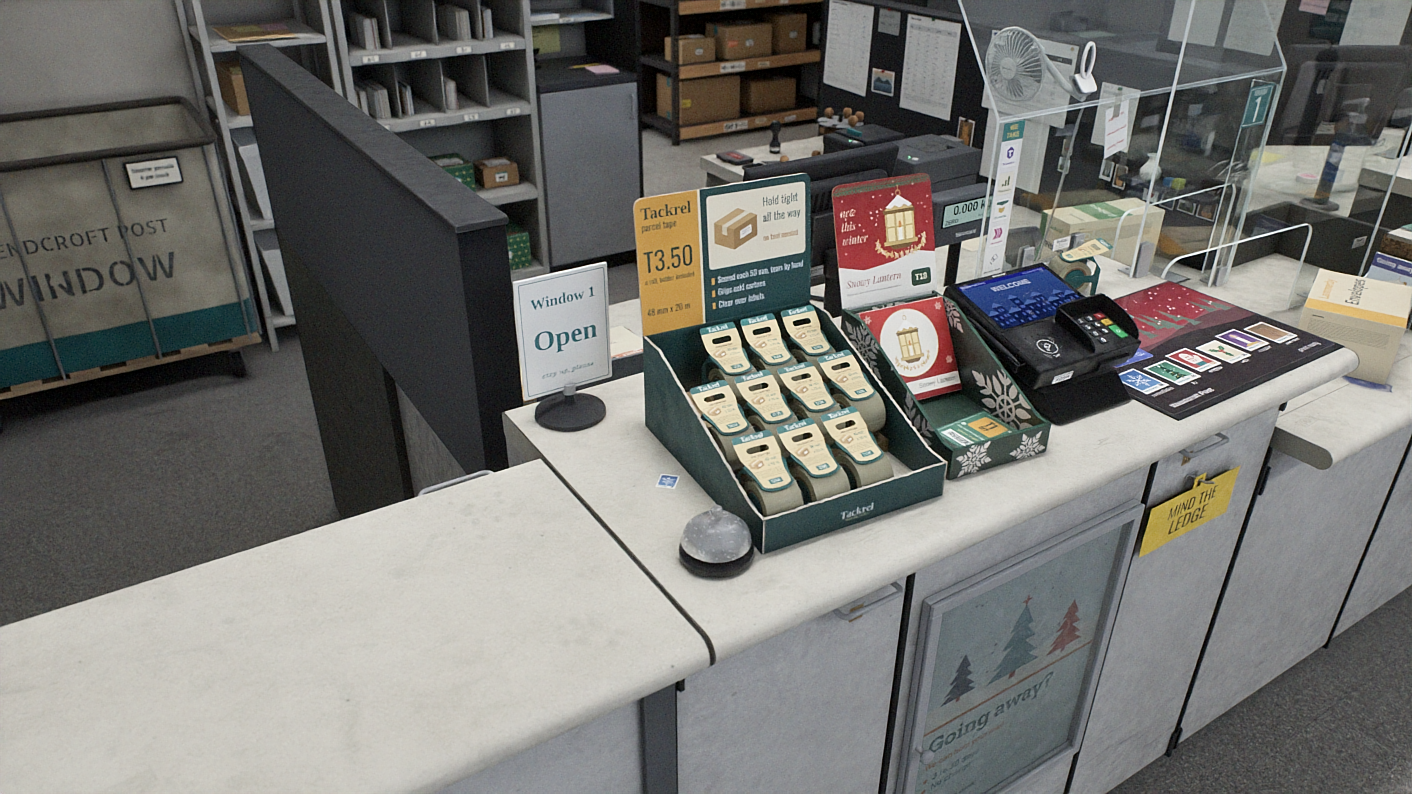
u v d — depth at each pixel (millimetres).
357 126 1752
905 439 1296
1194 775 2215
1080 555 1556
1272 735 2316
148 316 3447
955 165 2661
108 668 988
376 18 3849
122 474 3218
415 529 1188
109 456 3310
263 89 2253
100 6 3614
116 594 1083
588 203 4472
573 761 1117
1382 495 2223
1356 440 1741
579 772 1131
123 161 3219
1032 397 1432
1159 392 1487
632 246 4695
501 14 4193
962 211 1954
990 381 1412
